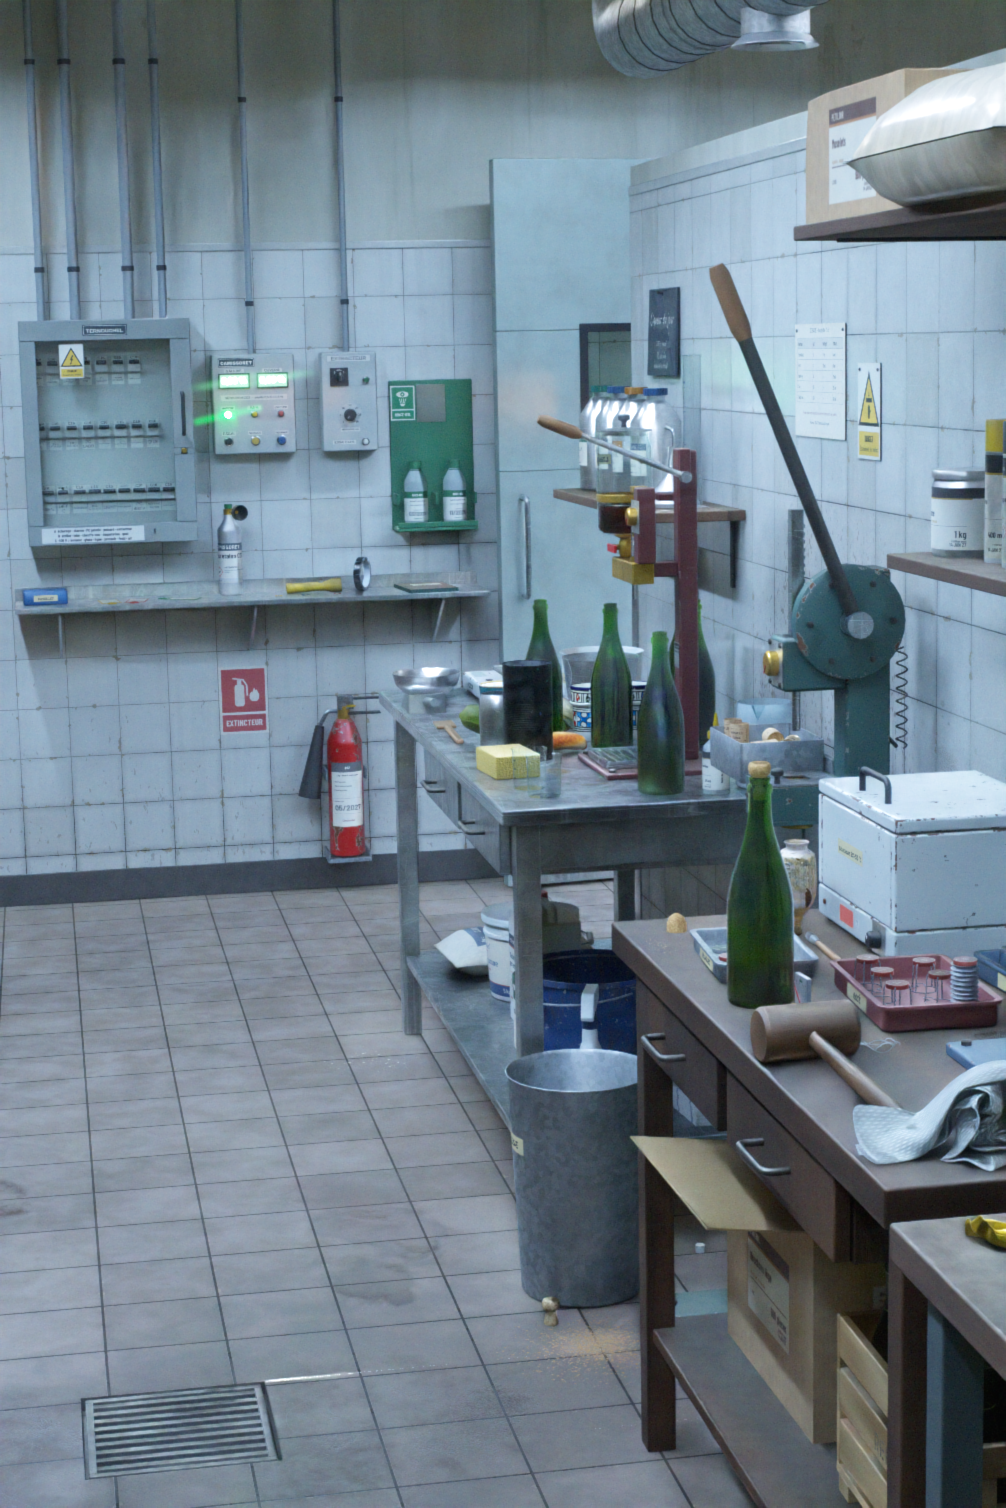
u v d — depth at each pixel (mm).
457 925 7256
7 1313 4377
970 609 3910
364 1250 4651
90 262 7369
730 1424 3403
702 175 5311
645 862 4551
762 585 5037
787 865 3551
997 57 3694
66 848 7629
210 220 7418
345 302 7489
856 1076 2795
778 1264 3449
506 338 7432
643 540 4689
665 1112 3689
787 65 7668
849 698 4106
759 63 7651
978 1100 2571
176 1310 4377
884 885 3395
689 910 5756
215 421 7441
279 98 7400
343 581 7647
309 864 7775
